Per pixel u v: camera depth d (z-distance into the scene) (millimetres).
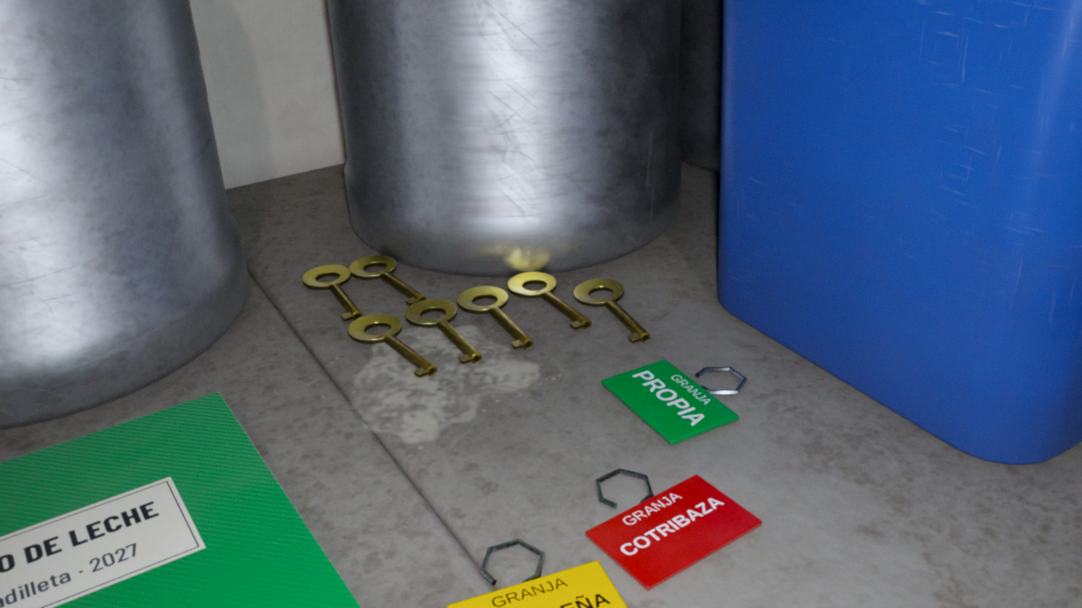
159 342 565
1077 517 441
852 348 533
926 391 494
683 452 498
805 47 498
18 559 409
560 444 508
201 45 810
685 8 821
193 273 585
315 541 416
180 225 568
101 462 470
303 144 892
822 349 555
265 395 559
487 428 523
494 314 622
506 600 406
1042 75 389
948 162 442
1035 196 410
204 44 811
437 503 471
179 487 451
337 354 597
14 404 526
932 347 482
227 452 475
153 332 560
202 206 589
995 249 433
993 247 434
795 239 548
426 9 604
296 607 382
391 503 470
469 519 457
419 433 518
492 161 644
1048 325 434
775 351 583
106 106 505
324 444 514
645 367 564
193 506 439
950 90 429
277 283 688
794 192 537
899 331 499
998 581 408
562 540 442
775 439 505
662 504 458
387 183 685
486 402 545
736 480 476
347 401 553
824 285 538
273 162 884
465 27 603
